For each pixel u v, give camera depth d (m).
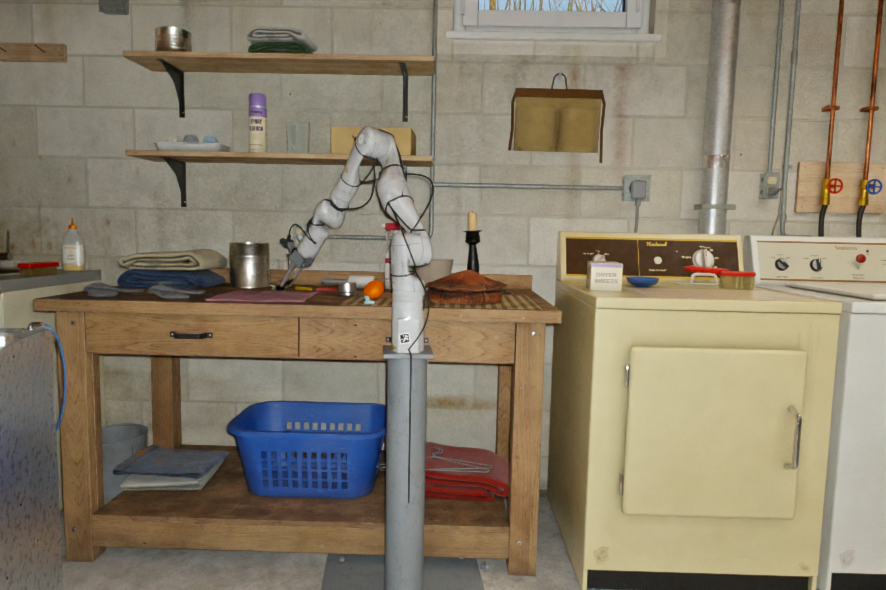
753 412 1.695
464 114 2.450
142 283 2.225
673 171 2.453
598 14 2.445
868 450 1.759
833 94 2.367
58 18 2.442
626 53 2.413
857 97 2.412
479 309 1.815
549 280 2.505
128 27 2.440
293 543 1.941
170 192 2.501
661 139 2.442
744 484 1.715
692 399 1.695
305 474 2.292
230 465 2.374
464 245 2.499
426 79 2.436
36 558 1.404
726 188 2.356
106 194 2.507
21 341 1.326
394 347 1.697
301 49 2.258
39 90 2.472
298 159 2.297
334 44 2.431
